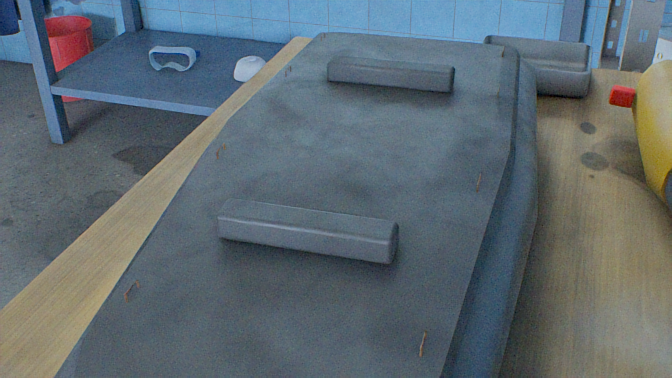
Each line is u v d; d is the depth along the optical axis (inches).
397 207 17.11
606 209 23.19
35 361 17.88
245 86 31.76
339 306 14.42
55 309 19.52
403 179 18.08
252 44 106.51
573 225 22.47
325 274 15.22
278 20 105.66
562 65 32.89
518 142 20.97
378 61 22.90
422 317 14.14
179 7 109.84
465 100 21.86
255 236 15.85
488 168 18.48
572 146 26.74
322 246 15.49
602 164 25.55
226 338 13.78
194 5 108.84
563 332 18.47
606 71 32.59
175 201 17.74
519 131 21.60
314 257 15.69
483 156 18.91
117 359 13.53
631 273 20.44
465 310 14.56
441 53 25.32
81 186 90.12
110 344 13.77
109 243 22.04
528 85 25.03
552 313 19.09
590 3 90.66
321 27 104.05
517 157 20.18
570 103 29.84
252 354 13.43
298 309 14.38
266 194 17.70
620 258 21.03
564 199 23.73
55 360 17.90
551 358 17.71
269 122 20.67
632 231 22.15
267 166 18.74
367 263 15.47
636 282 20.10
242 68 94.50
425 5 97.57
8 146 99.34
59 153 97.41
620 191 24.08
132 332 14.00
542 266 20.77
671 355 17.72
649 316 18.92
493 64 24.46
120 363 13.46
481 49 25.67
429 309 14.32
